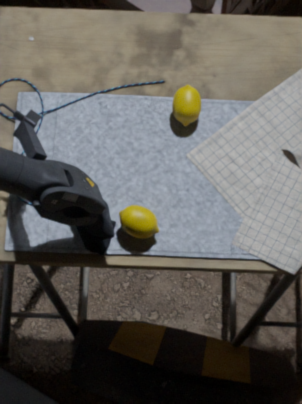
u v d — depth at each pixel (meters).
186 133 1.948
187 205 1.892
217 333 2.634
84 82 1.992
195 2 2.316
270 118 1.961
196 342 2.418
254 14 2.723
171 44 2.027
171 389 2.097
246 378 2.164
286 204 1.893
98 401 2.562
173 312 2.654
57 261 1.852
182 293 2.674
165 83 1.994
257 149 1.936
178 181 1.910
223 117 1.962
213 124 1.956
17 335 2.625
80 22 2.044
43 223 1.875
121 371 2.146
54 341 2.620
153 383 2.109
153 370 2.115
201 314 2.653
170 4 2.510
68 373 2.589
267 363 2.342
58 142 1.938
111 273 2.691
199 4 2.312
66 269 2.695
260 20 2.051
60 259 1.853
